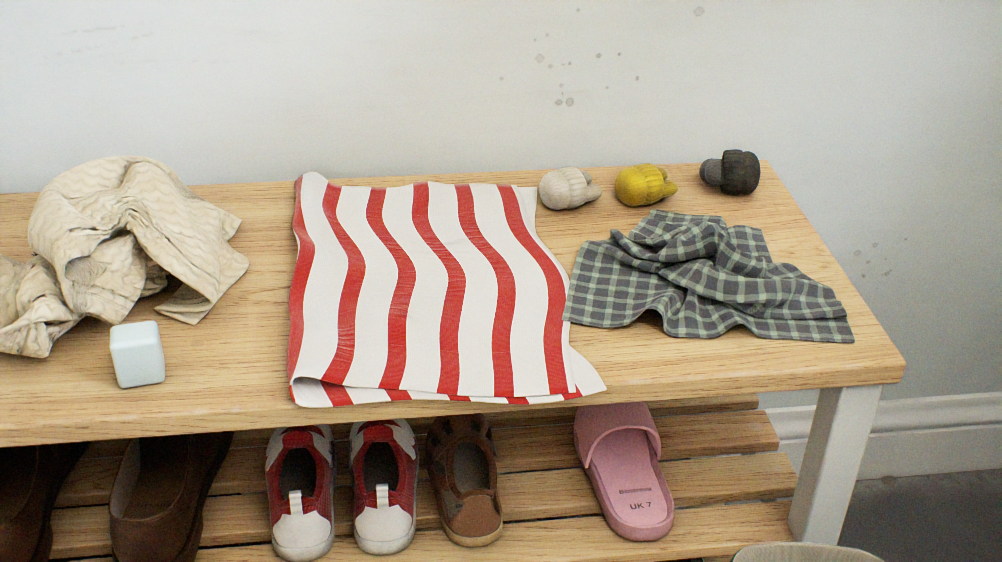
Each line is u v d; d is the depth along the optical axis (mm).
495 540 919
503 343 803
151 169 840
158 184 832
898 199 1132
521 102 1011
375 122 1003
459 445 1002
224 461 994
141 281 800
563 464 1013
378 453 990
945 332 1251
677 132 1051
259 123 988
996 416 1323
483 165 1044
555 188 945
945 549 1265
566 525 939
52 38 918
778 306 842
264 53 951
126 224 803
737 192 985
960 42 1035
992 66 1055
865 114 1067
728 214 968
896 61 1038
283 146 1005
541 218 956
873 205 1133
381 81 980
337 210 952
